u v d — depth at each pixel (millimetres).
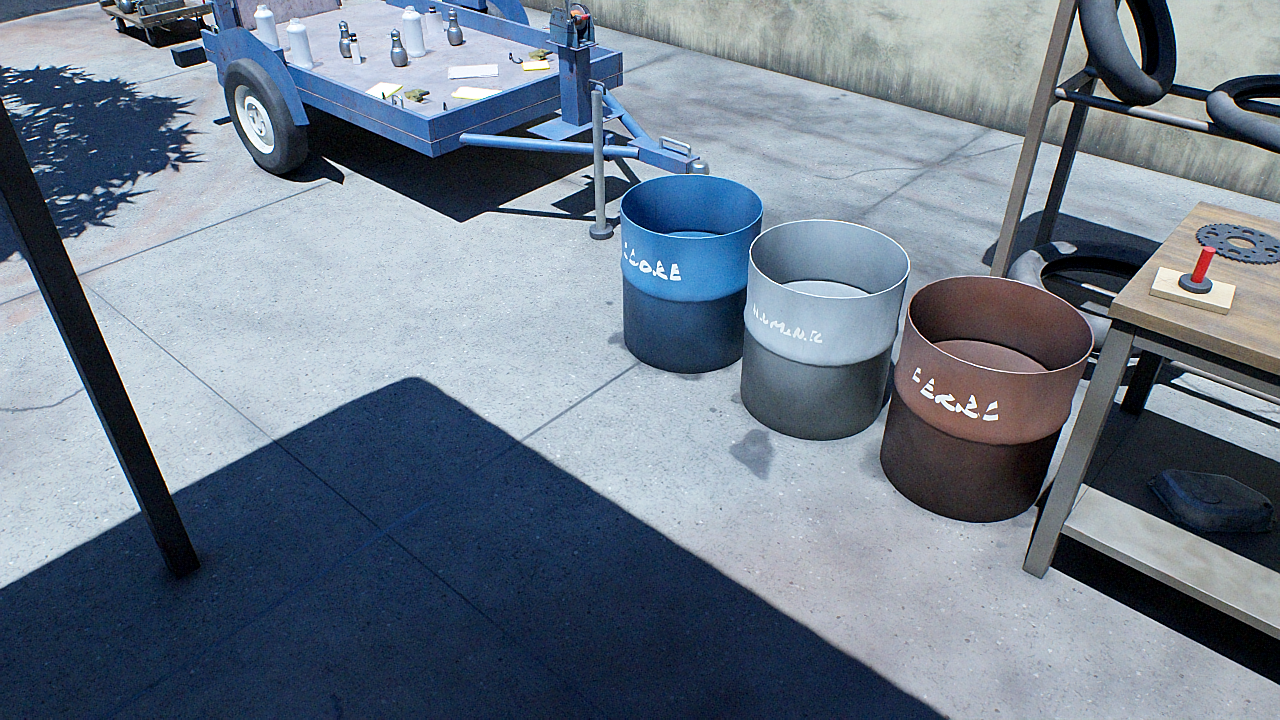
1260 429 2713
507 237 3719
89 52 5743
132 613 2191
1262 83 2561
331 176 4211
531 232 3752
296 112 3903
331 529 2410
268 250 3644
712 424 2749
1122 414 2462
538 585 2252
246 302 3328
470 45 4500
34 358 3051
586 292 3368
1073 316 2346
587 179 4165
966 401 2207
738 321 2911
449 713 1969
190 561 2277
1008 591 2227
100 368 1913
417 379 2942
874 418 2741
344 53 4330
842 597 2216
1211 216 2103
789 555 2326
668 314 2835
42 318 3250
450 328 3180
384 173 4233
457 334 3150
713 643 2110
